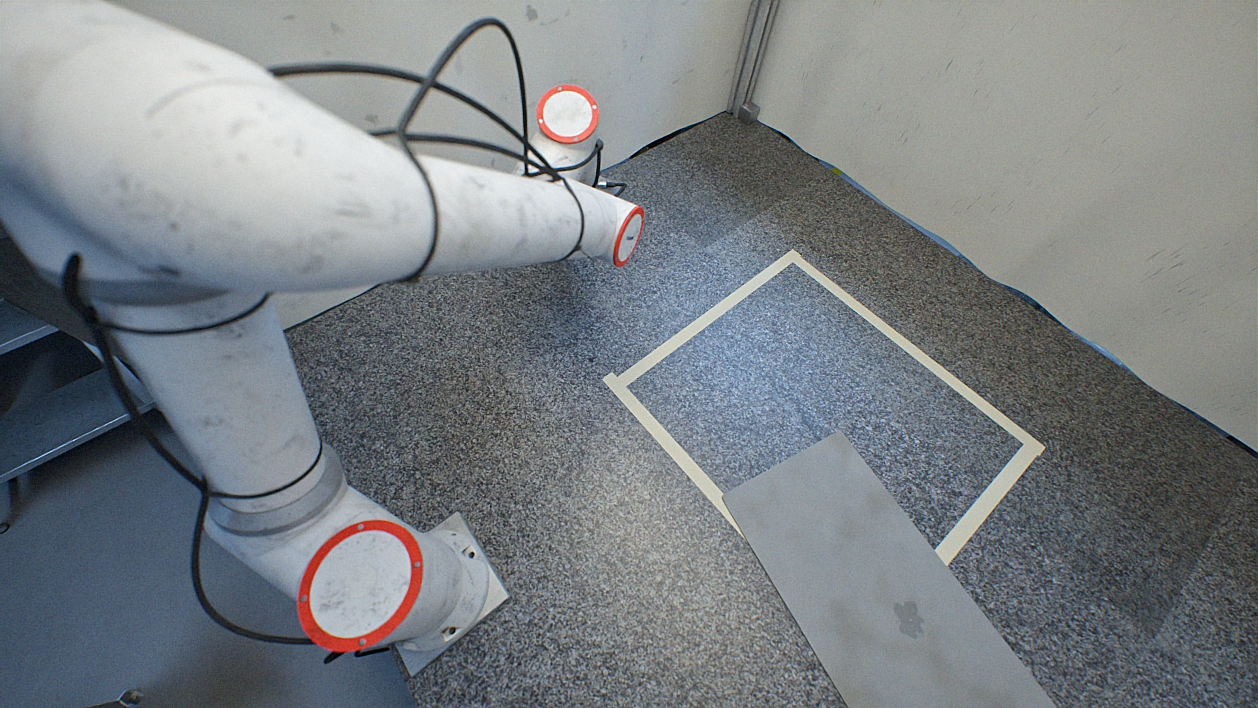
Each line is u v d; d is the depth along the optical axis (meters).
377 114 0.669
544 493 0.693
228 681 1.135
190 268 0.202
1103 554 0.672
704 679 0.584
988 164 0.837
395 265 0.247
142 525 1.307
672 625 0.612
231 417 0.344
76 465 1.386
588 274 0.905
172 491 1.356
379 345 0.813
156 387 0.315
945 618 0.622
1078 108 0.706
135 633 1.179
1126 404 0.795
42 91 0.170
